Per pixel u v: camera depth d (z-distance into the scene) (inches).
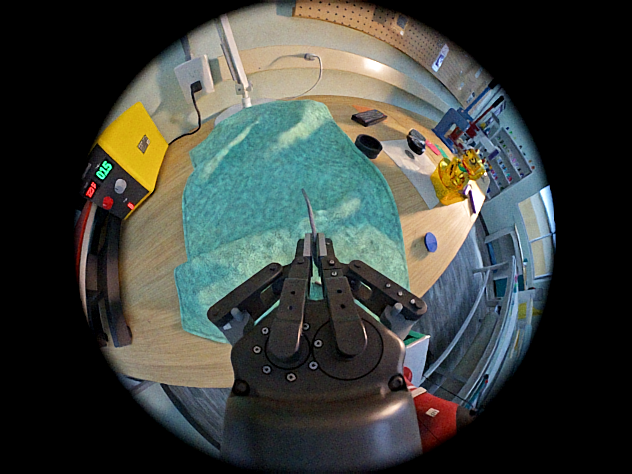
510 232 30.63
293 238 6.40
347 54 6.60
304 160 8.34
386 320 2.53
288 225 6.25
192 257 5.53
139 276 4.87
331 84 12.17
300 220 6.23
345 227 7.27
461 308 40.59
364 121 10.48
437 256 7.92
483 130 19.64
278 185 7.69
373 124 11.43
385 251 7.37
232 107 9.71
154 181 6.36
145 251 5.53
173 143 8.87
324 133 9.53
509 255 35.80
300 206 7.49
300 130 8.16
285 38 3.98
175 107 5.58
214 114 10.05
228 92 8.34
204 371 4.17
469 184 12.49
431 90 11.81
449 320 38.51
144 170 4.80
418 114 19.19
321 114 9.29
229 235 6.51
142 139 3.59
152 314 4.41
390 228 7.77
